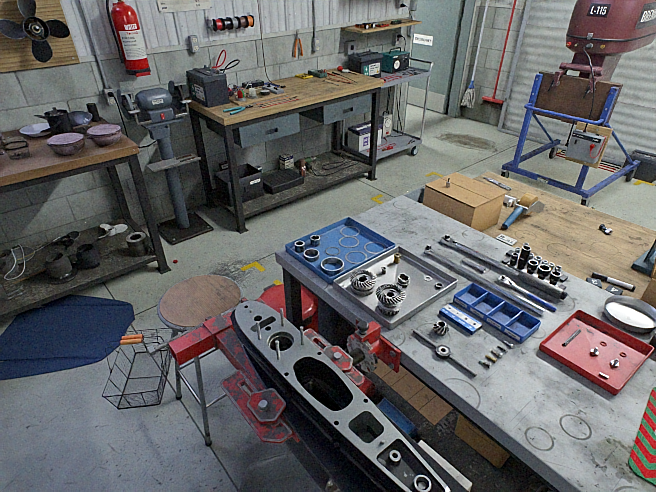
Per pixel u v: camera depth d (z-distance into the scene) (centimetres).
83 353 242.0
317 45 377.8
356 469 91.2
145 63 287.9
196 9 308.3
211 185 376.7
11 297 259.2
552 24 442.1
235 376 111.4
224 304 176.0
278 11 347.7
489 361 120.2
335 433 95.4
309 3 361.2
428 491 80.1
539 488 166.2
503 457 169.0
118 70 294.4
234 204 332.0
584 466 96.7
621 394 111.7
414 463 85.6
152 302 276.9
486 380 115.1
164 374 230.5
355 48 405.1
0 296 259.2
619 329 126.5
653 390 112.3
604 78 345.5
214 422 207.2
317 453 94.2
